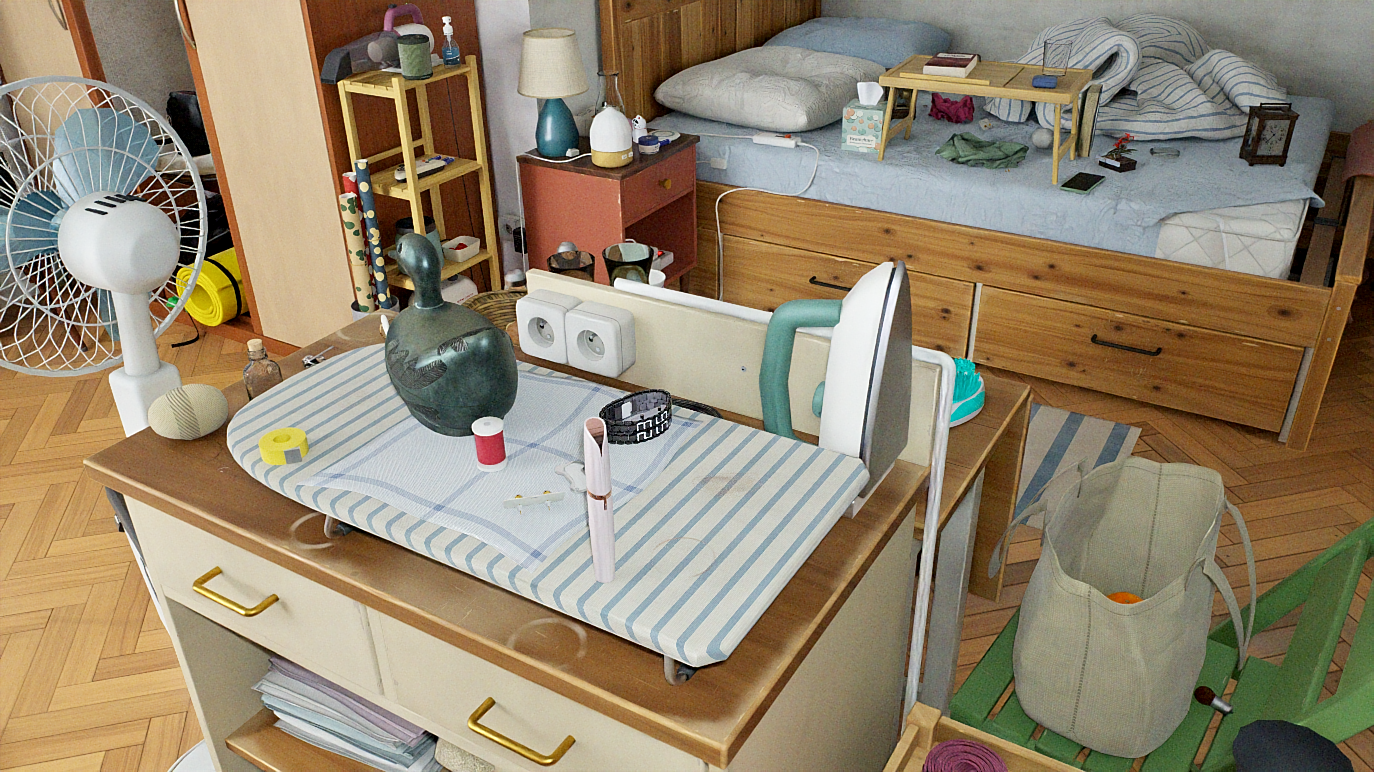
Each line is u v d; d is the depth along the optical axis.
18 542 2.461
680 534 0.881
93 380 3.143
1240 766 0.830
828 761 1.100
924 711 1.151
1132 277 2.719
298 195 2.880
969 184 2.883
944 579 1.623
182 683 2.058
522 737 0.980
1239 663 1.252
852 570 0.975
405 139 2.623
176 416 1.167
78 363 3.240
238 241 3.109
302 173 2.832
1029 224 2.834
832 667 1.030
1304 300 2.532
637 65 3.385
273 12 2.627
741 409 1.216
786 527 0.886
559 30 2.953
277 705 1.375
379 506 0.924
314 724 1.363
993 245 2.875
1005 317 2.950
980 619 2.169
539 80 2.869
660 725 0.826
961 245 2.922
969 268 2.939
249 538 1.043
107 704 2.014
